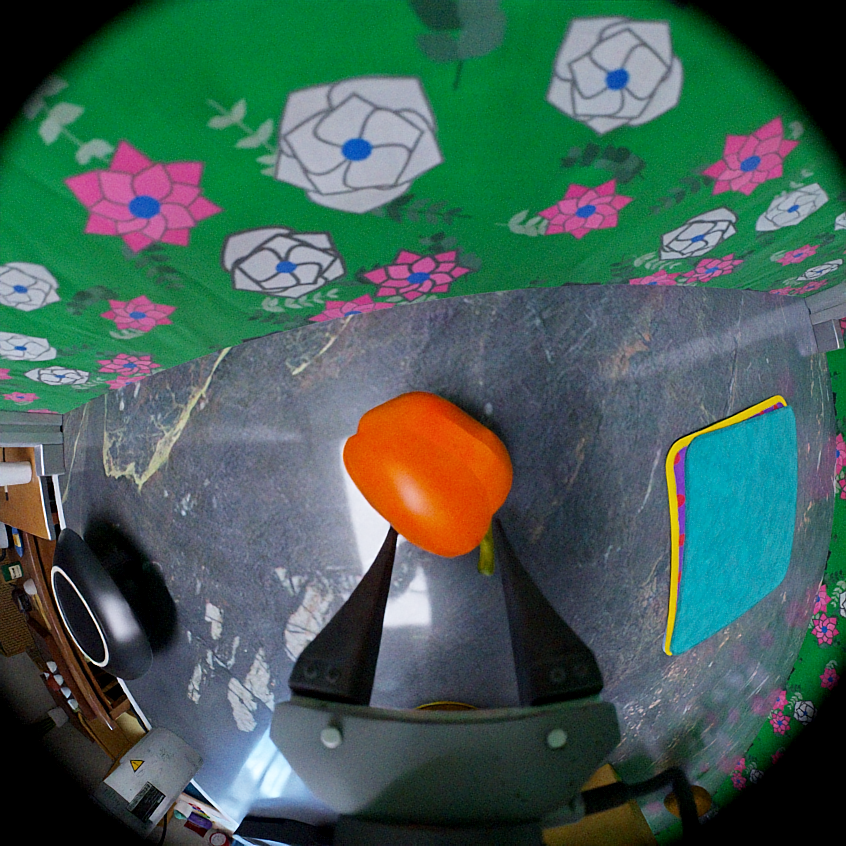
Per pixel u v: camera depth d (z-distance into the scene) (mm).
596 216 109
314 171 75
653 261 148
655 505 178
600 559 180
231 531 200
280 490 198
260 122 50
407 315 198
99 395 216
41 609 467
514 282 182
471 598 185
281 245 110
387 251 132
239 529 199
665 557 174
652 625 171
